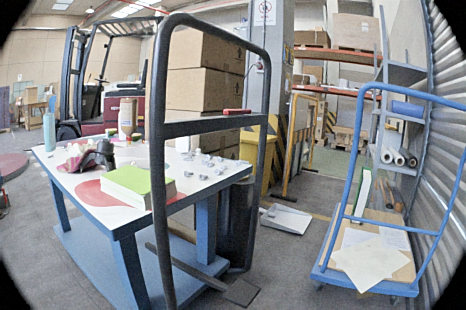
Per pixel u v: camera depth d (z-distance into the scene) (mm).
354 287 786
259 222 1676
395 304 698
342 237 1145
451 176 721
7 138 3829
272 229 1582
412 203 1294
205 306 867
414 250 966
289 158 2011
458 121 677
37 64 8243
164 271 424
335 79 6991
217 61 1060
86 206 436
